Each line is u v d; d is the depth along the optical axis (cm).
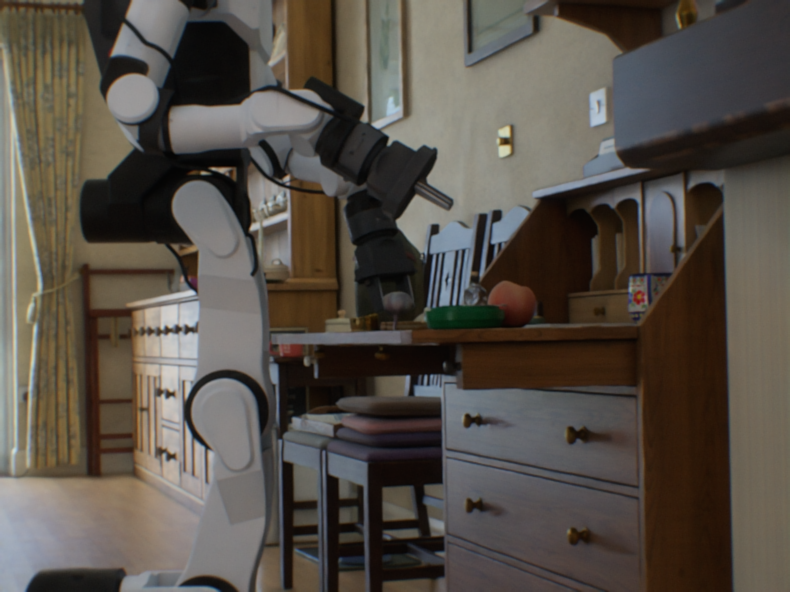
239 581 244.0
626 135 212.3
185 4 225.6
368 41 532.7
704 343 228.5
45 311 806.4
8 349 828.4
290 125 214.3
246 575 244.0
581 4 317.8
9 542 544.2
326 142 215.2
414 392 442.8
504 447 278.6
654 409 225.4
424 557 379.3
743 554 216.3
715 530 228.1
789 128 176.8
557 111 378.2
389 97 510.5
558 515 255.1
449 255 432.5
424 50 477.7
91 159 829.9
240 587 244.0
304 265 569.8
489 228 402.3
